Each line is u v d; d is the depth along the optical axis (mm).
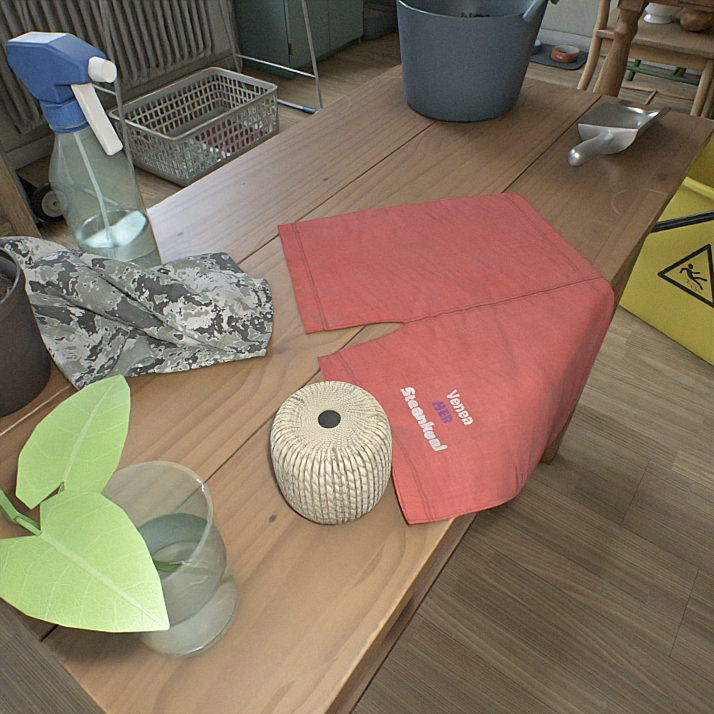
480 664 1003
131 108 2191
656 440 1316
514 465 411
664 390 1417
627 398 1402
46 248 516
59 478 248
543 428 453
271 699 304
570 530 1170
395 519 373
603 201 626
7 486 397
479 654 1014
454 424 421
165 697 306
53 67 406
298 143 735
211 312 468
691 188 1283
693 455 1287
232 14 2774
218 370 467
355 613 333
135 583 198
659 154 695
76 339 483
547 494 1228
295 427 338
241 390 452
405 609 877
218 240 592
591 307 505
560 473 1262
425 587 899
